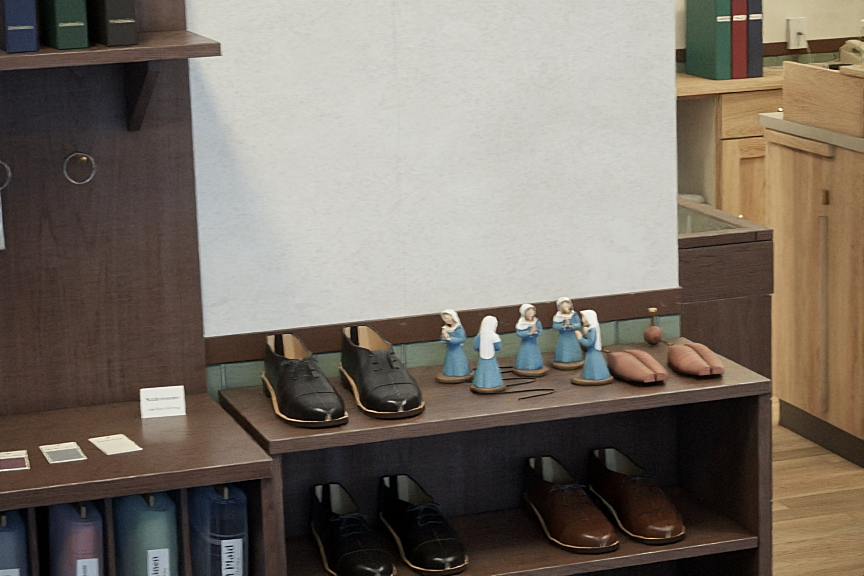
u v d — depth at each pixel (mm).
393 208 3906
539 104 3957
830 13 8401
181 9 3688
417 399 3629
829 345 6435
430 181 3919
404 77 3868
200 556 3570
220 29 3750
